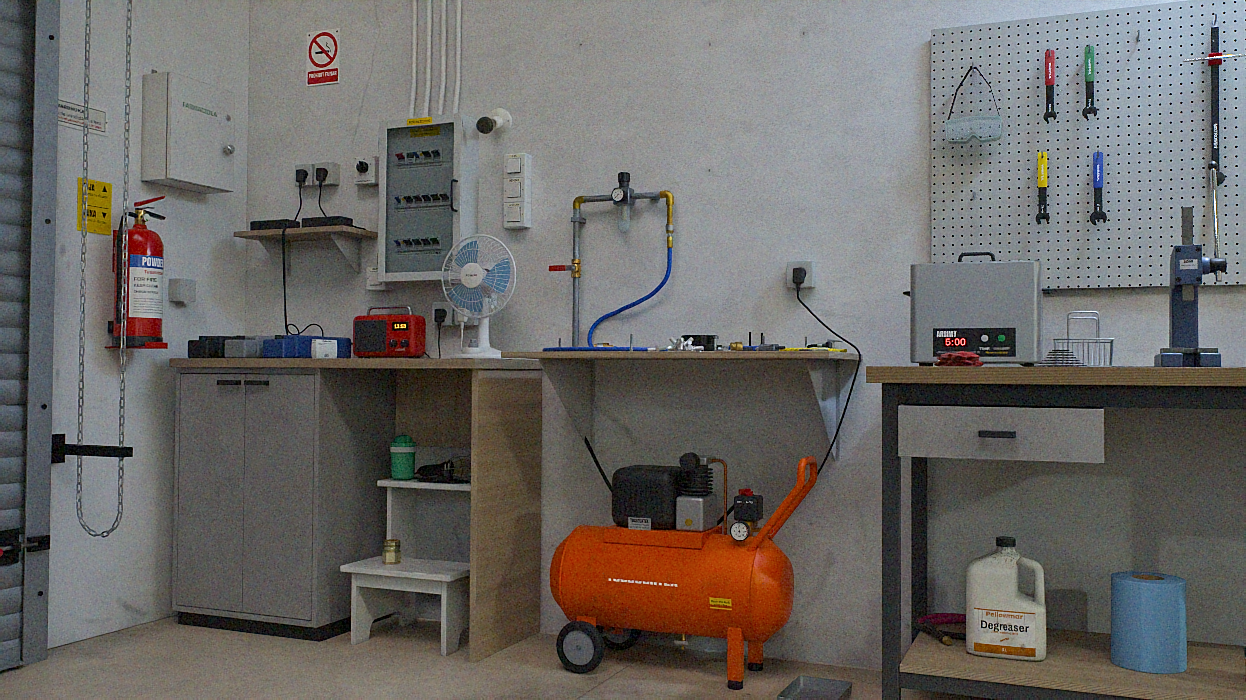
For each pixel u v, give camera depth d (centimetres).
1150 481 290.3
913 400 258.9
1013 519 303.4
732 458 335.6
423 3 384.2
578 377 344.7
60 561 336.5
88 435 346.2
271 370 351.0
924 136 315.6
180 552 364.0
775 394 330.9
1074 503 297.4
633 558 306.6
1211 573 284.1
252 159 412.4
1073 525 297.4
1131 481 292.1
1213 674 250.9
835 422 322.2
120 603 357.5
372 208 390.4
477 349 339.0
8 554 310.2
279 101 408.1
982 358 278.3
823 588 323.6
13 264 315.8
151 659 321.6
